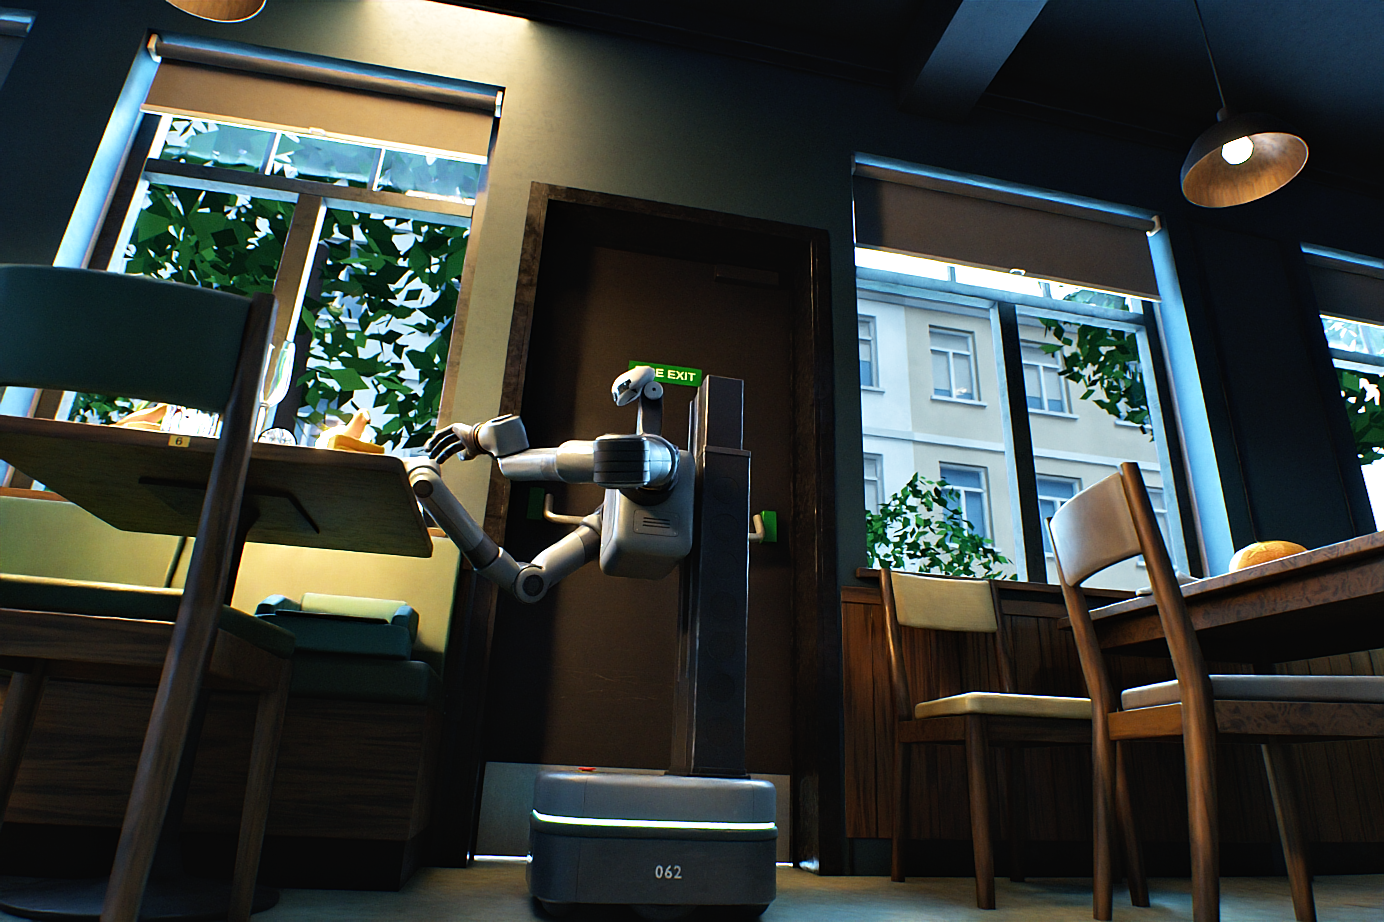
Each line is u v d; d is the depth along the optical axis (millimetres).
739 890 1422
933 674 2420
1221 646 2503
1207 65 3246
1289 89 3330
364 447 1424
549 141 2806
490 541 1824
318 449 1336
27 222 2335
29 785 1495
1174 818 2417
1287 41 3110
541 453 1481
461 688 2146
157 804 899
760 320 2976
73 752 1528
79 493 1539
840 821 2218
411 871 1792
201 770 1563
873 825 2234
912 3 3060
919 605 2378
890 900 1768
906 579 2404
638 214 2776
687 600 1793
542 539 2538
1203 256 3274
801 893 1828
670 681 2469
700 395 1924
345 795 1600
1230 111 2490
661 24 3058
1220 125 2389
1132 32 3123
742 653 1677
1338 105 3390
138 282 1039
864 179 3133
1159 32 3115
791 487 2753
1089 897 1896
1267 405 3067
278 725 1312
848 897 1792
